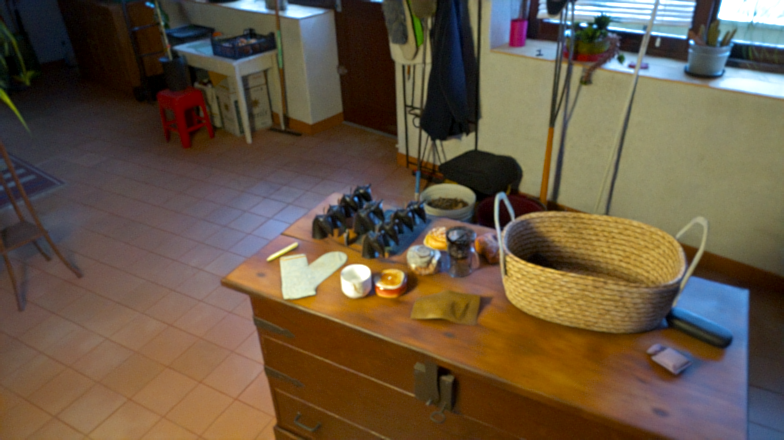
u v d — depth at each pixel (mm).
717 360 1332
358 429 1792
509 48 3226
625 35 3052
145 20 5429
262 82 4639
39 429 2174
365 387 1661
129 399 2290
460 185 3484
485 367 1337
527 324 1462
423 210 1854
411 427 1646
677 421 1187
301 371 1791
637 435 1187
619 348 1376
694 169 2748
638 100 2785
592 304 1365
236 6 4680
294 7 4551
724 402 1225
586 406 1229
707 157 2684
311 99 4522
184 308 2773
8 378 2410
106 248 3267
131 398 2292
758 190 2598
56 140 4739
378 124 4614
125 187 3937
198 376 2382
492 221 3209
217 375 2383
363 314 1517
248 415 2197
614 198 3096
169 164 4243
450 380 1431
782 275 2685
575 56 2938
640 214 3035
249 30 4554
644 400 1237
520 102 3231
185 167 4187
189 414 2211
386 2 3303
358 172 4013
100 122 5077
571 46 2685
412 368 1513
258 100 4676
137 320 2708
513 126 3331
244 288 1639
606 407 1225
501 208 3198
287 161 4216
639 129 2843
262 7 4600
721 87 2523
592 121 2991
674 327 1419
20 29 6216
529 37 3412
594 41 2864
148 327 2662
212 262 3107
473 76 3368
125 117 5167
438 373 1453
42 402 2289
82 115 5254
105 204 3731
